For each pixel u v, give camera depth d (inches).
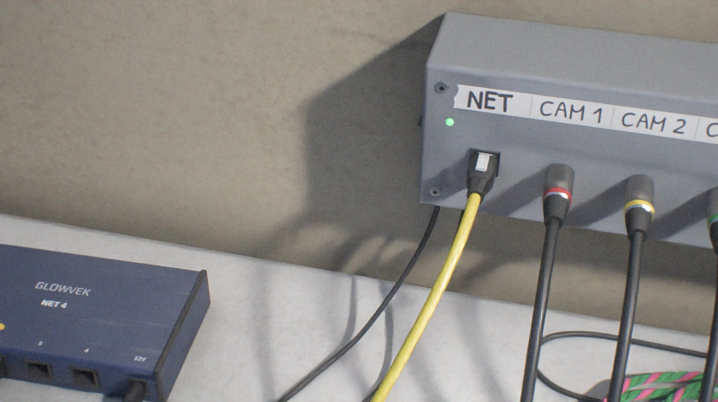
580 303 25.60
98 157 26.69
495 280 25.84
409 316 24.83
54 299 23.58
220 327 24.52
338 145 24.45
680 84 19.13
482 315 24.86
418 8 21.65
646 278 24.58
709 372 17.57
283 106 24.15
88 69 24.95
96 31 24.18
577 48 20.20
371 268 26.67
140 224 27.85
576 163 20.24
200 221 27.20
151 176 26.63
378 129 23.86
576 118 19.59
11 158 27.53
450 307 25.08
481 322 24.67
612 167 20.09
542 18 21.07
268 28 22.91
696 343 24.12
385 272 26.63
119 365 21.99
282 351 23.90
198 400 22.71
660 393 22.59
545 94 19.46
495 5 21.16
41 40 24.77
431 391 22.93
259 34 23.07
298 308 25.04
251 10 22.73
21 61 25.34
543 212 19.44
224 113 24.73
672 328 25.34
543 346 24.04
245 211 26.56
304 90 23.71
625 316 17.96
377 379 23.21
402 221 25.41
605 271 24.76
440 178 21.33
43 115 26.27
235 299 25.29
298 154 24.93
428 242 25.62
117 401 22.68
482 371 23.41
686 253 23.82
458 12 21.47
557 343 24.12
